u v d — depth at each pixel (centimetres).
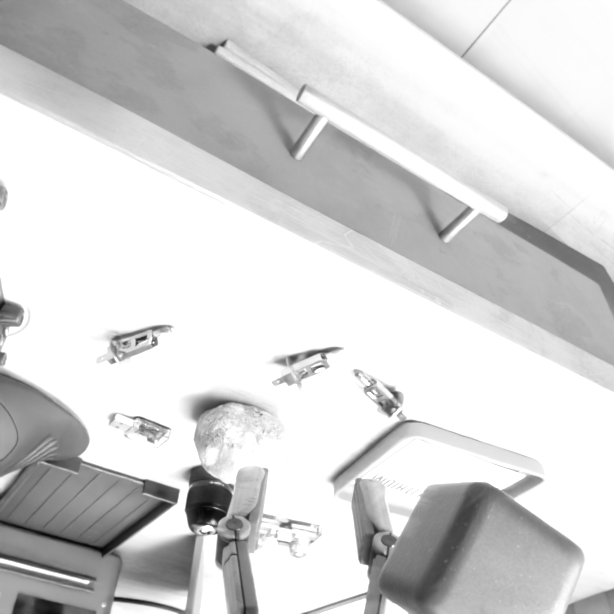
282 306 34.8
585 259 111.1
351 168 42.1
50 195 29.3
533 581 9.5
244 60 84.9
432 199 46.6
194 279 33.3
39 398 40.8
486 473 47.6
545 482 47.0
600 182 101.1
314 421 44.1
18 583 55.7
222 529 21.2
